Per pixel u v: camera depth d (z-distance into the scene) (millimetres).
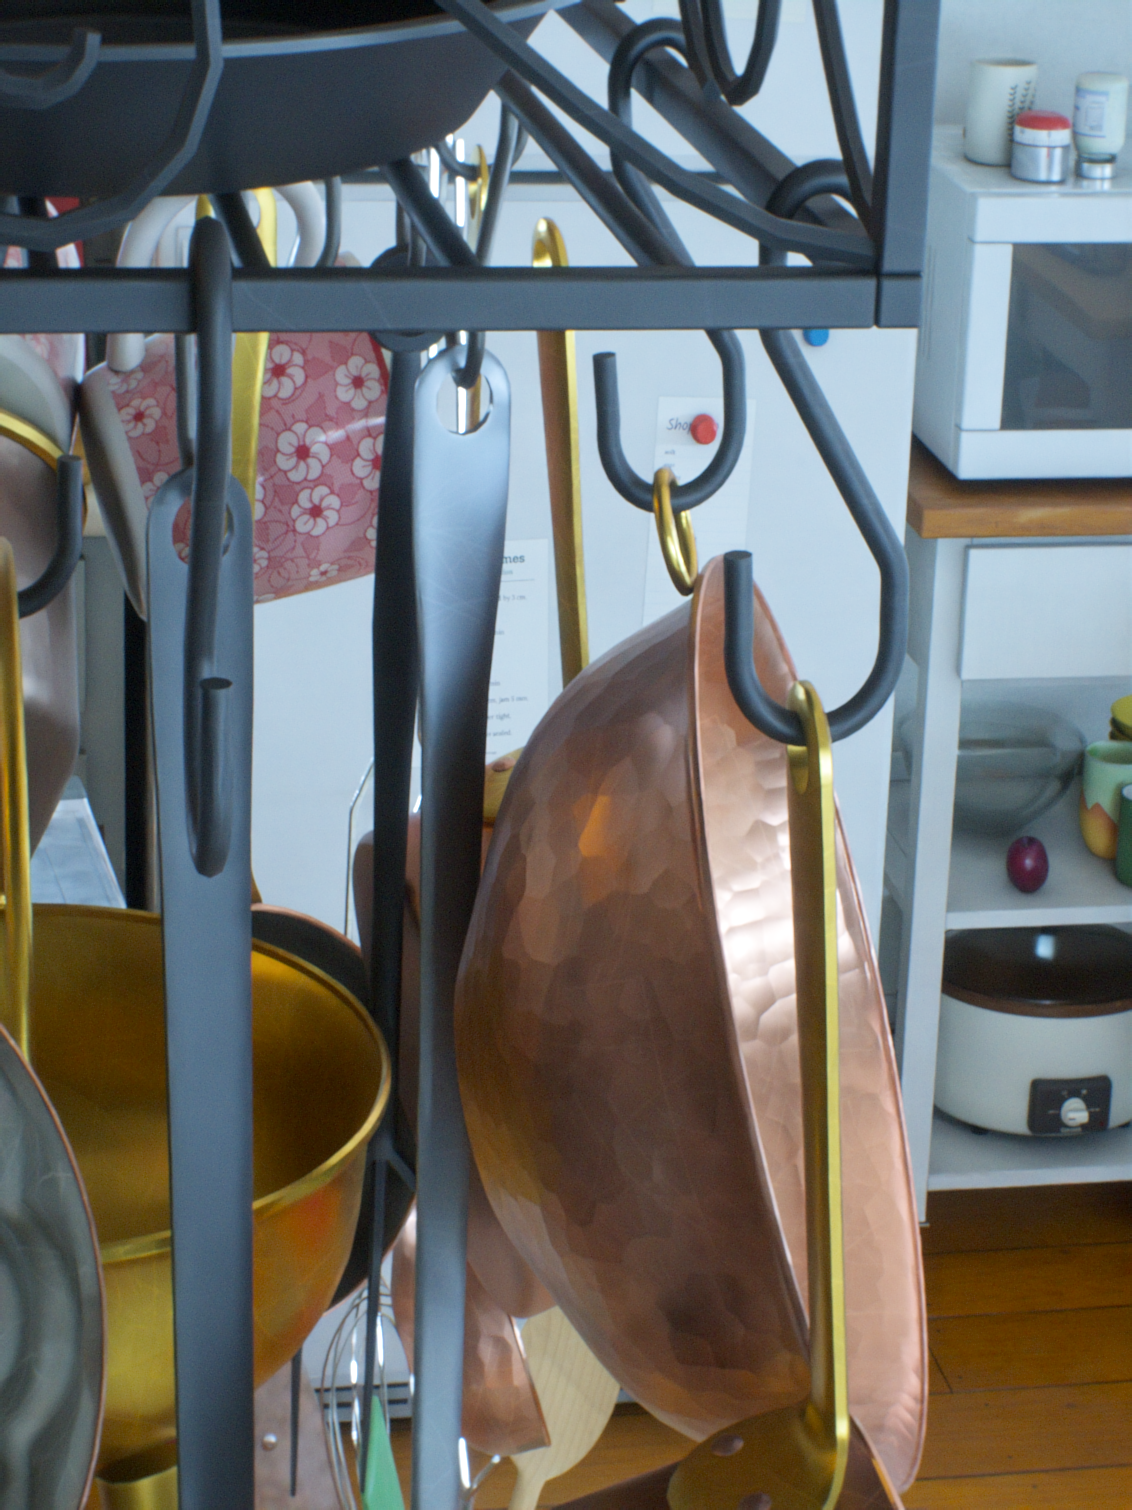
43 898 2993
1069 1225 4302
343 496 1027
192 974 717
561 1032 733
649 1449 3793
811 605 3535
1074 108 3851
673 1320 737
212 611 576
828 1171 663
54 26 711
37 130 582
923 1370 844
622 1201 729
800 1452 687
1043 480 3913
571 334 895
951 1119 4211
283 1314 829
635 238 597
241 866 718
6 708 782
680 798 729
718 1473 690
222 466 553
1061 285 3803
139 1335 798
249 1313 743
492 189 773
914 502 3822
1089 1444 3842
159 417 1019
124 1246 783
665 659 759
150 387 1023
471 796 818
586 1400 1473
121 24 714
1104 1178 4122
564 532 918
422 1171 841
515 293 558
